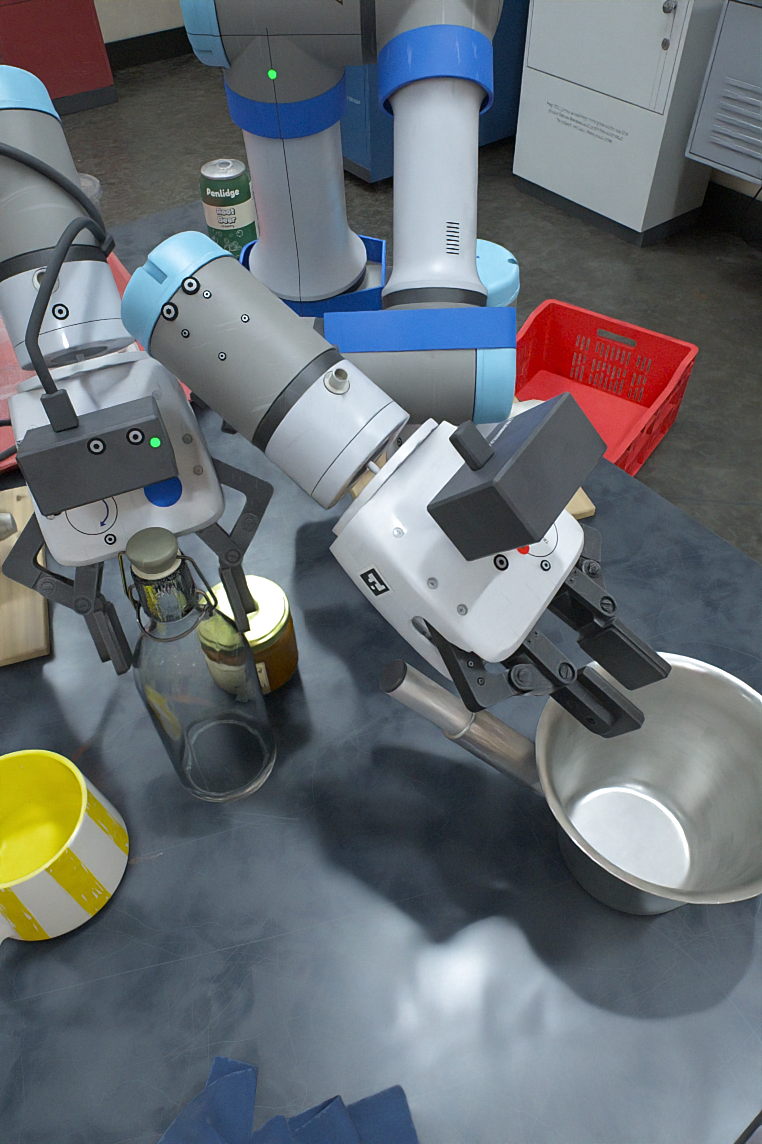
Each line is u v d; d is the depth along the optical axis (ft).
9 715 1.966
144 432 1.198
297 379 1.182
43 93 1.324
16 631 2.095
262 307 1.198
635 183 8.074
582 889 1.661
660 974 1.551
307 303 1.907
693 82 7.394
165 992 1.545
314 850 1.727
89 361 1.326
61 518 1.400
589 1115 1.401
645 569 2.248
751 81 6.481
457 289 1.436
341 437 1.183
